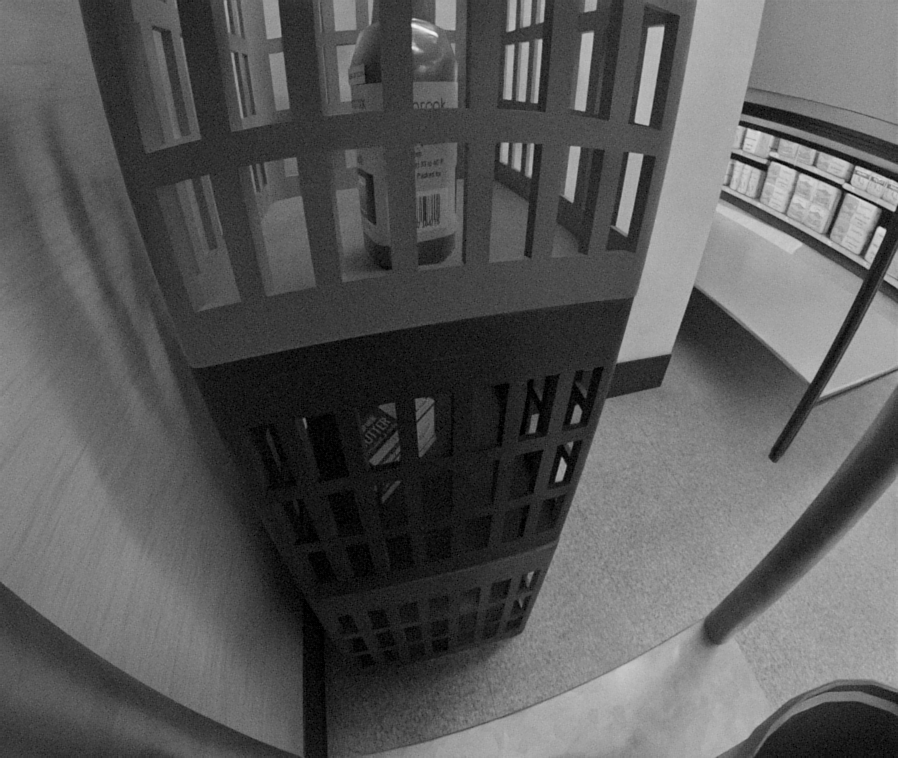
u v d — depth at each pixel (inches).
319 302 7.29
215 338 6.92
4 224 4.00
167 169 4.98
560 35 5.65
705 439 36.22
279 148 5.50
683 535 28.18
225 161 5.29
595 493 31.70
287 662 15.90
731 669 13.15
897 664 16.99
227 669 10.31
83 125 5.85
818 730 5.62
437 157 8.27
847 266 91.73
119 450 7.15
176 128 10.35
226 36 4.40
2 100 3.60
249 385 8.05
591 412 11.85
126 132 4.41
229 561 12.27
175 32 6.20
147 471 8.21
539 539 15.95
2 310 4.03
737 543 27.12
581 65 21.28
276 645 15.06
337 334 7.81
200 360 7.05
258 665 12.72
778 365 47.08
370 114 5.67
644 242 8.82
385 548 13.41
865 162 42.24
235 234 6.00
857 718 4.93
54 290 5.32
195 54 4.25
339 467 19.14
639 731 11.99
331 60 13.86
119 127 4.34
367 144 5.93
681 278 34.15
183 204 7.08
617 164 7.41
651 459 34.40
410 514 12.34
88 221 6.31
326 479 10.46
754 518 28.74
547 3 5.40
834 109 20.99
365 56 6.76
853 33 17.27
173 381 10.09
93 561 5.70
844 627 20.24
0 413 3.92
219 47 4.35
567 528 29.26
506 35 14.49
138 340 8.35
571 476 13.72
